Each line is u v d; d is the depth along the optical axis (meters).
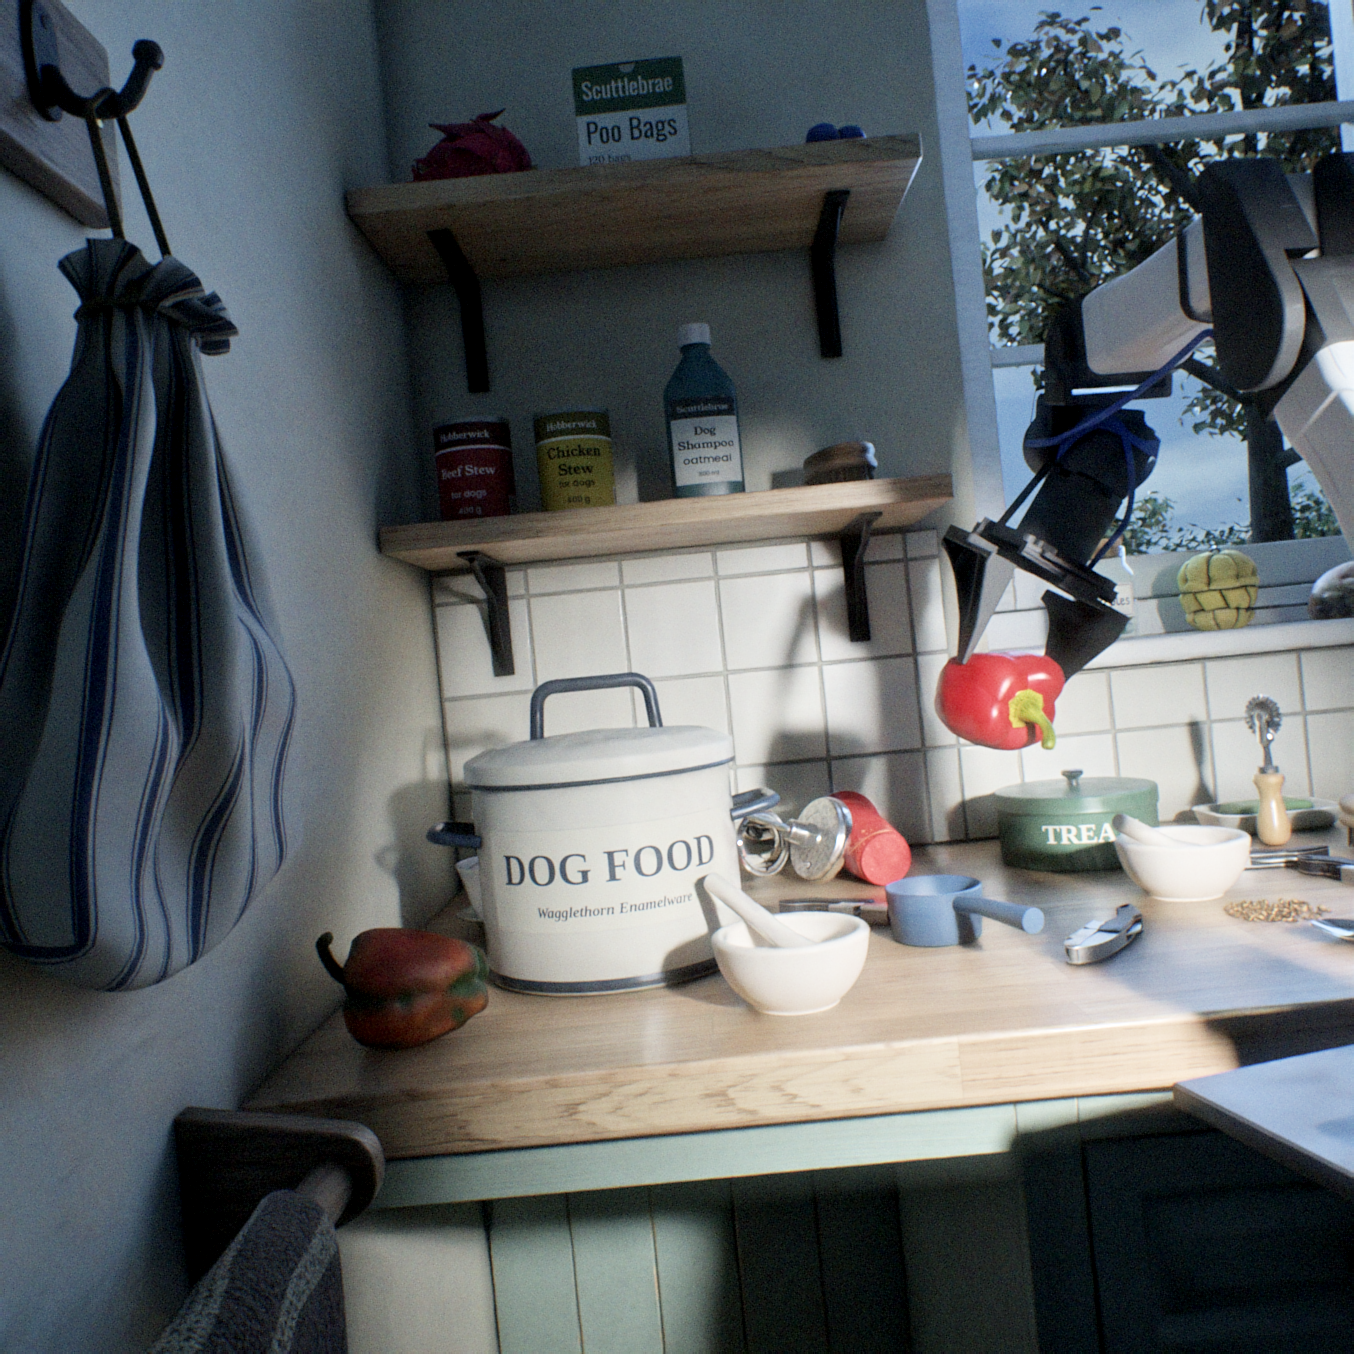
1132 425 0.813
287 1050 0.731
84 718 0.406
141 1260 0.532
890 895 0.851
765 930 0.747
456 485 1.120
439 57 1.265
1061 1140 0.673
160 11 0.688
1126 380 0.813
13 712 0.424
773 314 1.262
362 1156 0.572
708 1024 0.706
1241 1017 0.642
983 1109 0.673
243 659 0.519
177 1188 0.572
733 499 1.053
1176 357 0.704
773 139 1.262
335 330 0.993
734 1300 1.231
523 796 0.799
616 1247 1.232
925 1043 0.643
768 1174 1.230
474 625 1.257
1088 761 1.252
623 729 0.870
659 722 0.885
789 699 1.254
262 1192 0.573
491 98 1.264
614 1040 0.692
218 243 0.745
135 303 0.475
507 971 0.821
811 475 1.135
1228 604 1.312
